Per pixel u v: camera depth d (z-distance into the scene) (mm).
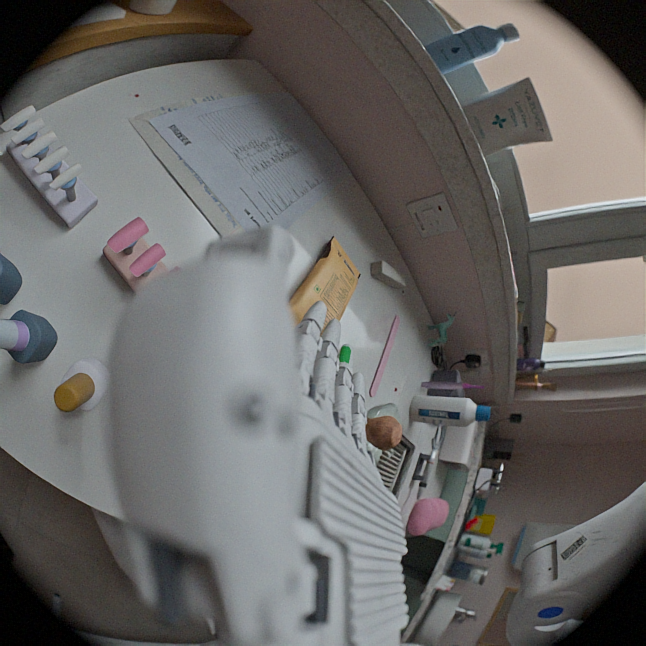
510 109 177
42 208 78
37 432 72
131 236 111
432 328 569
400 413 433
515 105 168
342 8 125
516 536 671
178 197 170
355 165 385
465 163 279
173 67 134
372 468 92
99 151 106
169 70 132
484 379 734
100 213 119
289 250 52
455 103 199
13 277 60
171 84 140
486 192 286
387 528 58
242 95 209
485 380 736
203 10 100
